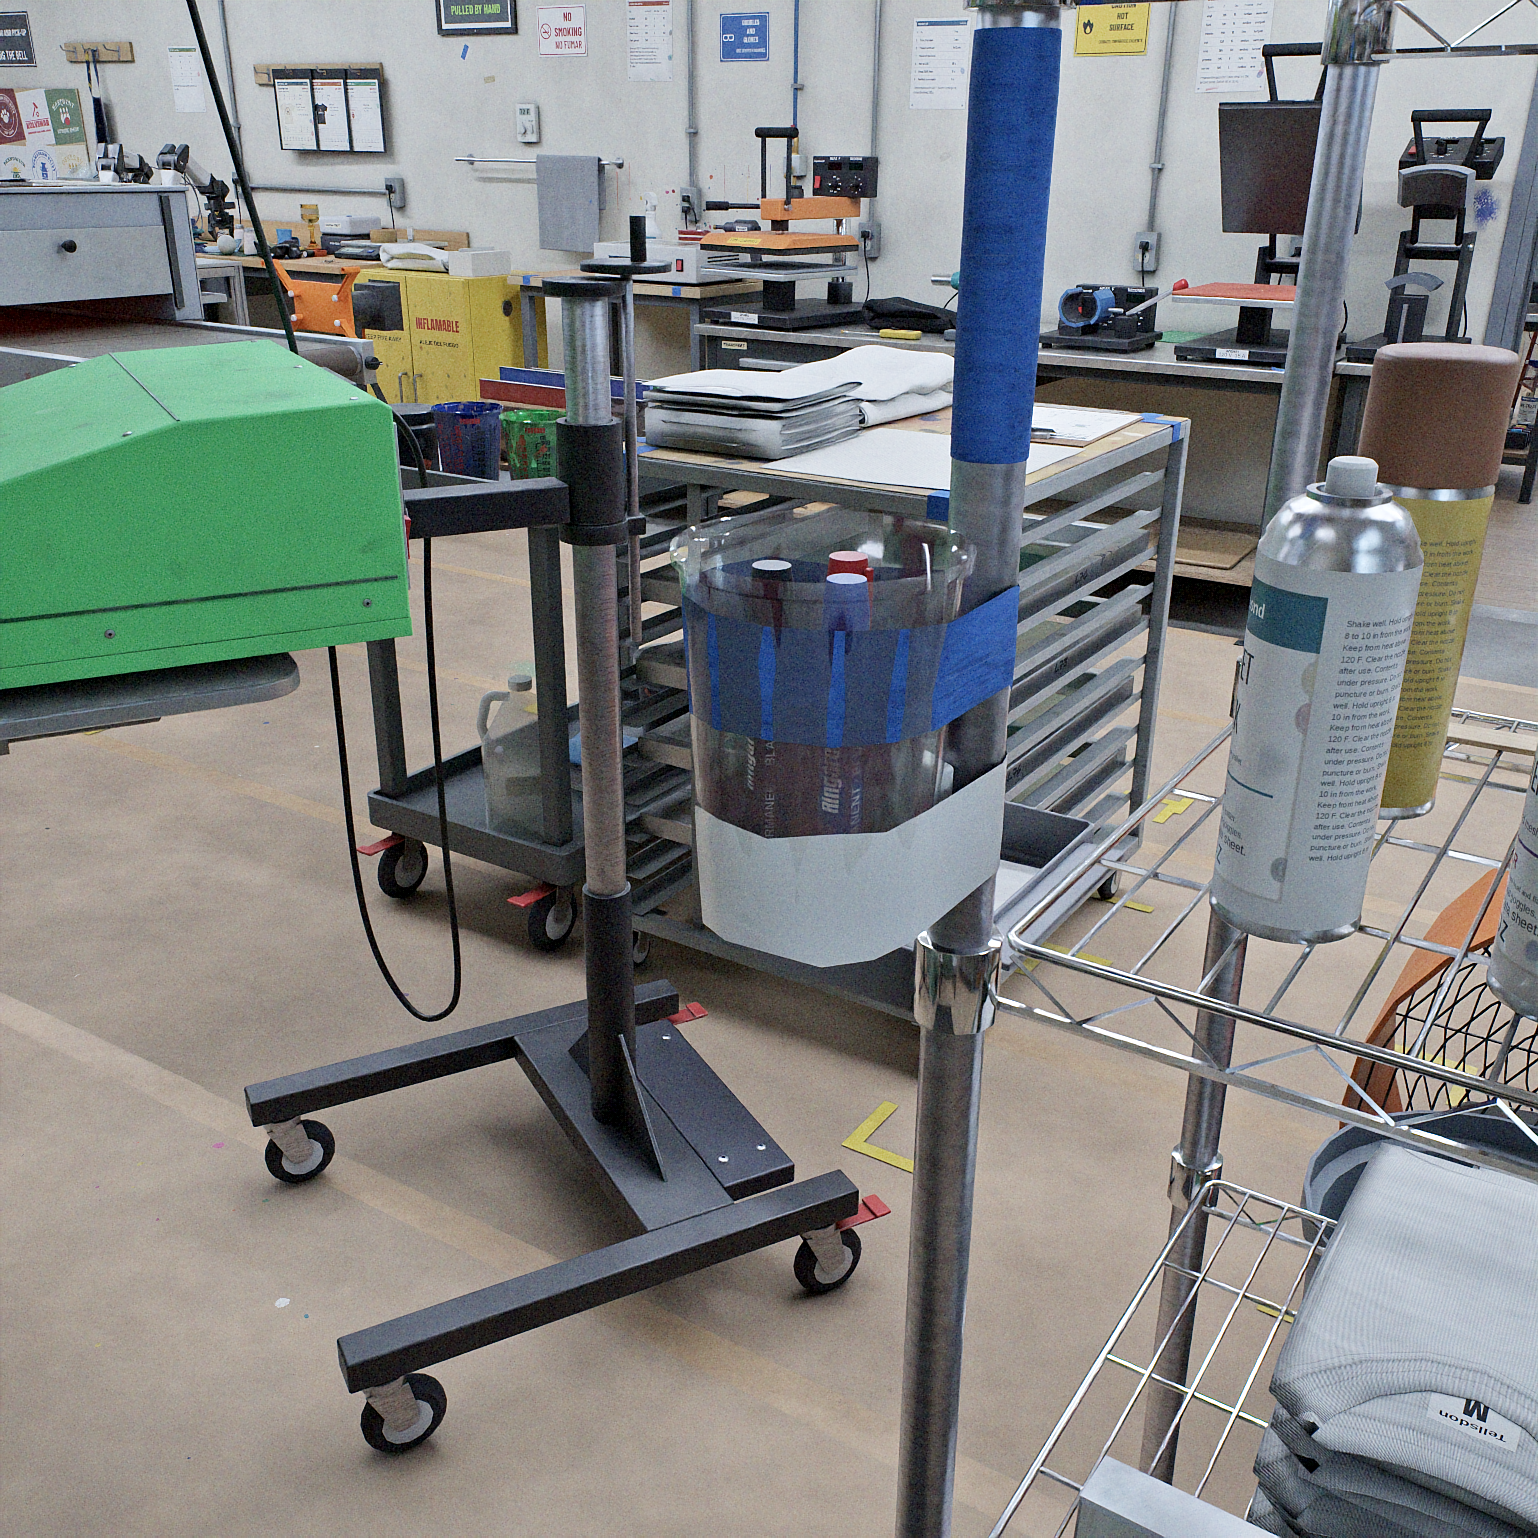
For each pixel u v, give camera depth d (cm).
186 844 320.1
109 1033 252.6
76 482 126.2
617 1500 166.9
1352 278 475.0
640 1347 187.8
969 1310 194.2
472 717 392.2
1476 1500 73.5
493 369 594.0
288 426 132.4
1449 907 173.0
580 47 599.5
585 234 615.0
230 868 309.8
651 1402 179.7
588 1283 175.2
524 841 272.3
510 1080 240.6
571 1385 182.1
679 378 242.8
